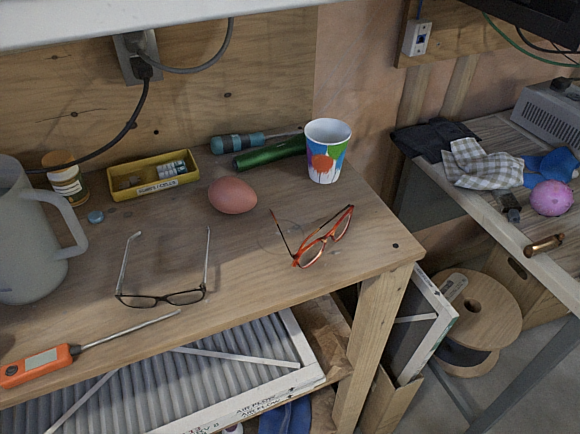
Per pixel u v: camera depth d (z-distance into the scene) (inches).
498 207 31.26
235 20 26.05
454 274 54.09
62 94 24.83
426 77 36.57
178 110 28.59
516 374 52.24
